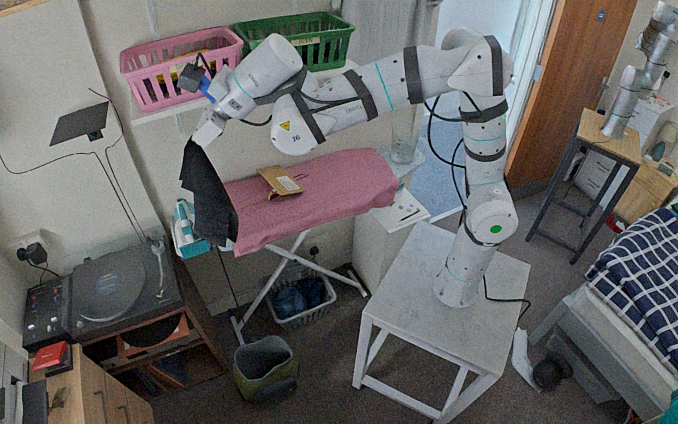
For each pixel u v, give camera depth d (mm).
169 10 910
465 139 802
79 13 761
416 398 1588
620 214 2520
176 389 1518
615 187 2410
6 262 1046
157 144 1164
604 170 2464
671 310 1216
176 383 1496
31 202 998
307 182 1410
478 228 828
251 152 1385
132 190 1189
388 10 1178
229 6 989
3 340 953
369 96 618
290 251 1612
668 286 1311
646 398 1135
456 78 597
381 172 1463
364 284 2095
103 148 1039
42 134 898
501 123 733
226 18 1010
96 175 1080
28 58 752
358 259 2061
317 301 1835
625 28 1812
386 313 1057
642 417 1159
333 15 1082
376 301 1089
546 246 2305
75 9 749
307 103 647
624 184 1671
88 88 893
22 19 684
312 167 1482
